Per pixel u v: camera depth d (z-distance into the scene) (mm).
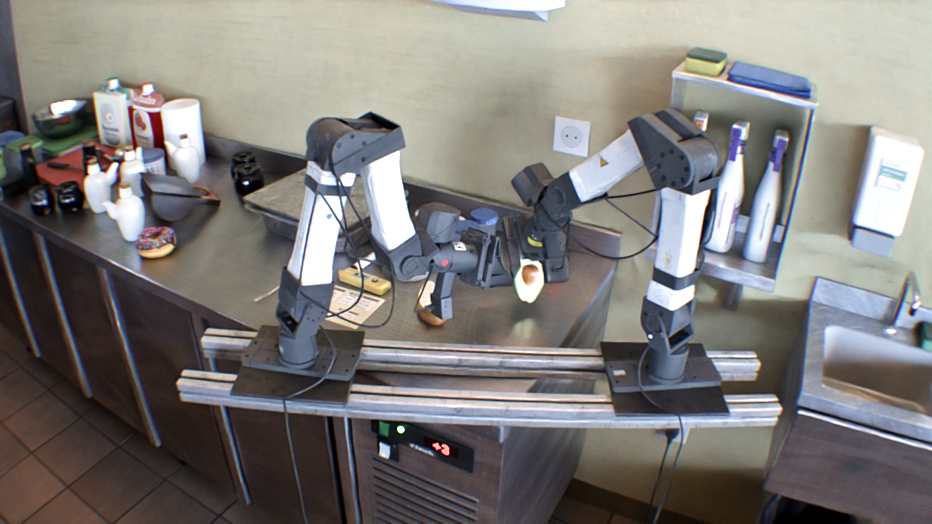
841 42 1108
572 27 1377
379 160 1010
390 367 1166
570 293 1415
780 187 1193
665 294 1010
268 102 1894
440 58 1565
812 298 1341
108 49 2186
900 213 1096
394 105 1686
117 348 1720
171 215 1659
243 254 1524
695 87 1303
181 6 1910
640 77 1353
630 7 1297
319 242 1015
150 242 1470
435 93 1613
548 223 1177
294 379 1071
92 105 2378
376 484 1337
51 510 1746
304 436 1399
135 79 2169
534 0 1265
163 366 1607
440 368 1162
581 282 1455
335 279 1440
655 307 1031
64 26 2285
